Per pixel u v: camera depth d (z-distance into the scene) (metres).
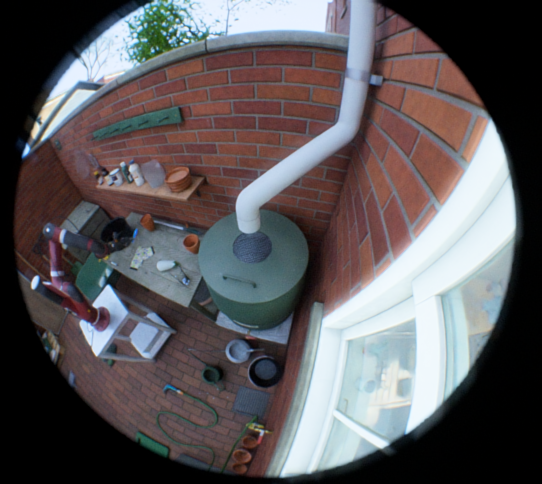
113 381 0.971
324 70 0.424
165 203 1.258
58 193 1.350
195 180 0.927
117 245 0.997
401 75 0.202
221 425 0.888
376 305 0.320
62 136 0.890
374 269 0.323
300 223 1.035
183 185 0.841
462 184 0.111
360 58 0.282
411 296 0.257
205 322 1.612
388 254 0.278
